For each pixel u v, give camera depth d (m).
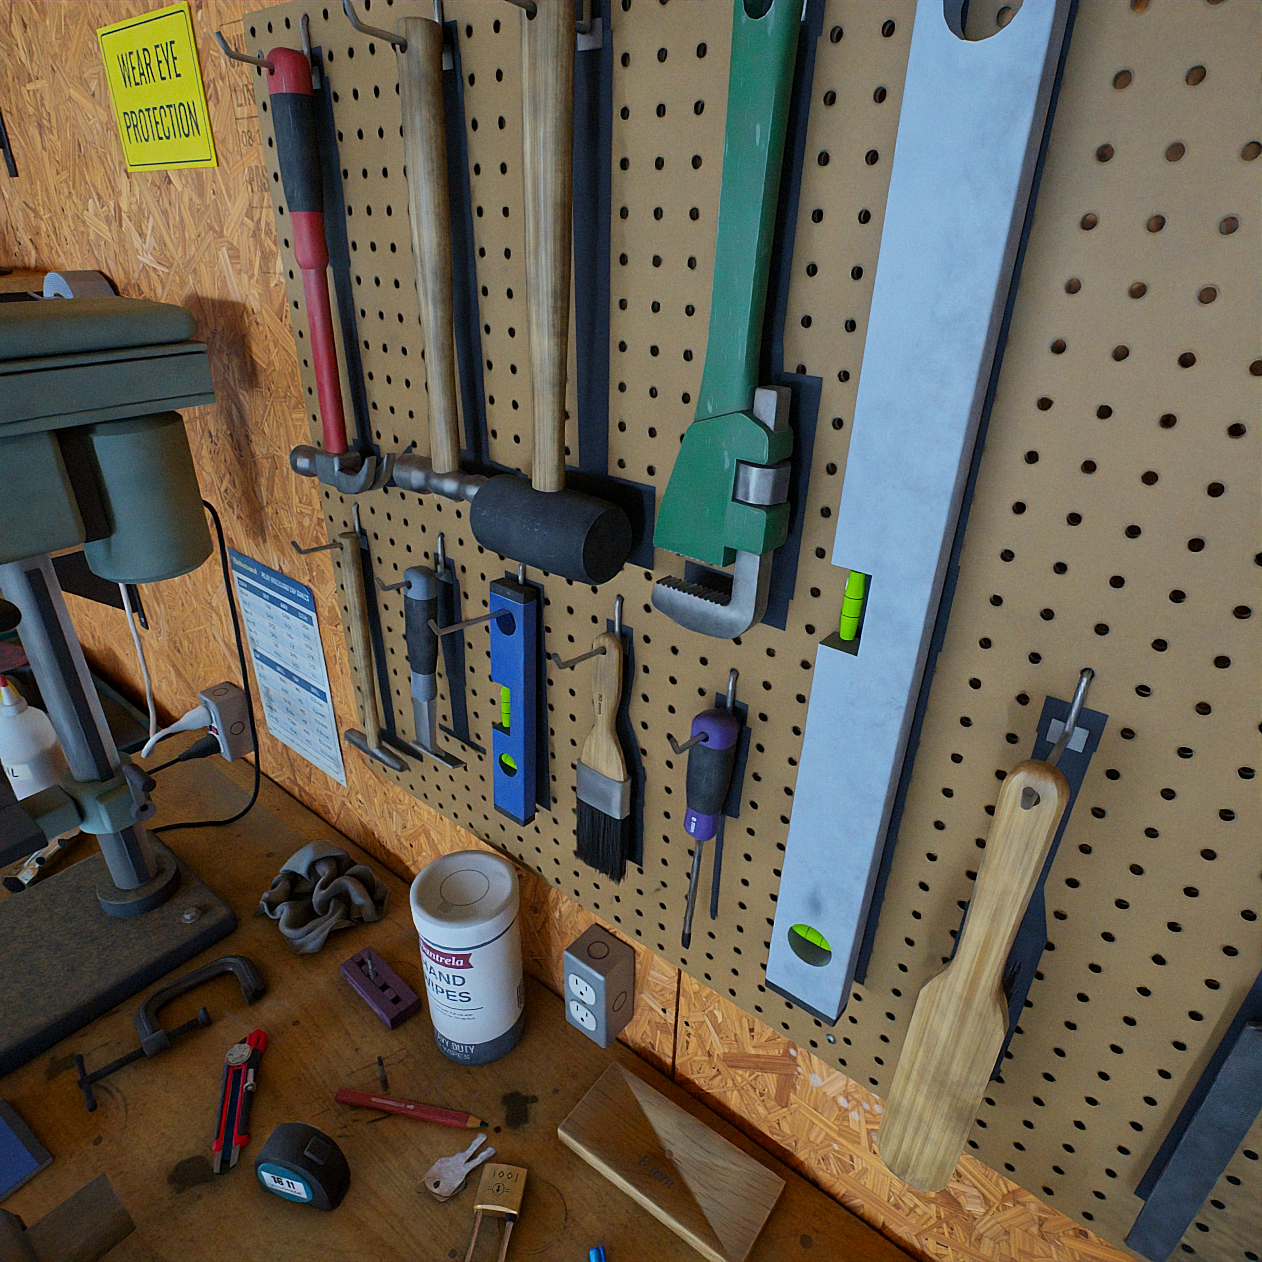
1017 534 0.397
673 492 0.465
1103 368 0.349
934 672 0.458
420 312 0.561
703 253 0.449
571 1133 0.754
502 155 0.512
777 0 0.350
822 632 0.489
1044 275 0.350
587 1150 0.740
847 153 0.383
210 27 0.691
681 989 0.761
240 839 1.128
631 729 0.633
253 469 0.929
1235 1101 0.398
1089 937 0.450
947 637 0.440
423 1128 0.774
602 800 0.643
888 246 0.357
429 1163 0.745
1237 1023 0.413
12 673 1.551
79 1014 0.849
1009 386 0.375
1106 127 0.318
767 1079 0.727
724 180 0.393
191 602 1.204
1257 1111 0.393
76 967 0.888
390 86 0.551
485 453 0.624
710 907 0.650
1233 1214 0.453
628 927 0.735
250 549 1.010
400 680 0.836
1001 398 0.379
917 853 0.504
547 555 0.510
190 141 0.768
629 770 0.652
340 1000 0.899
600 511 0.498
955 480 0.373
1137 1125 0.480
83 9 0.810
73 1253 0.618
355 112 0.581
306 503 0.879
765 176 0.380
